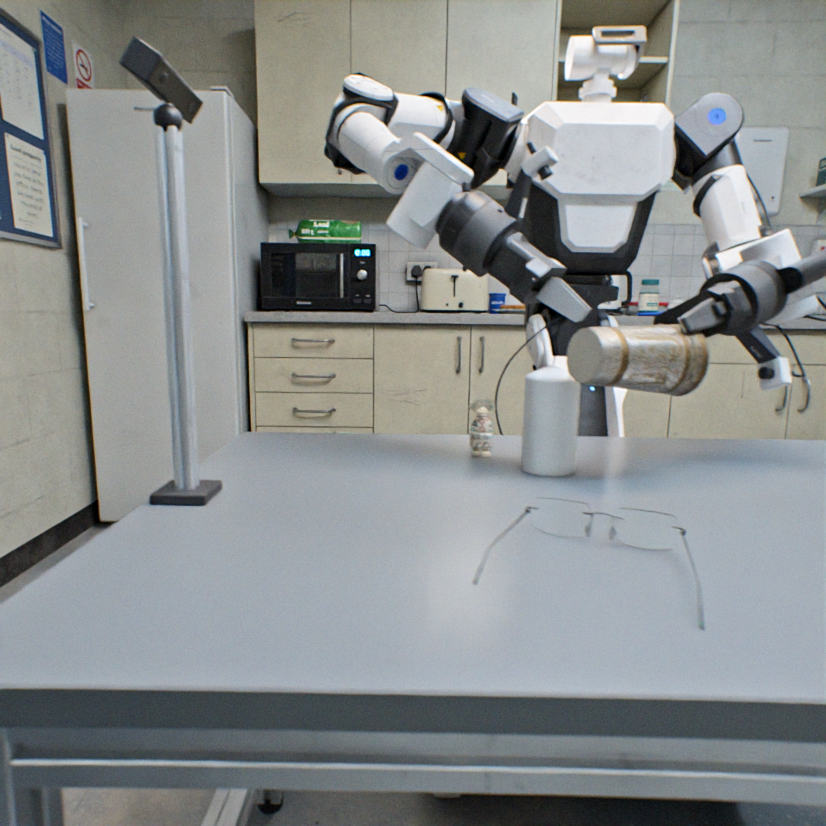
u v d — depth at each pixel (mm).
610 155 1042
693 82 2793
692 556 512
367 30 2458
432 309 2579
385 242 2920
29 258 2095
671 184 2871
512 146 1097
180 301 611
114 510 2471
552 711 325
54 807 392
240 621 395
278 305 2546
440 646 368
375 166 835
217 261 2292
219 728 329
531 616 406
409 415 2489
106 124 2207
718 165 1085
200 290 2312
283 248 2504
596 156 1043
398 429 2499
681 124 1082
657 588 450
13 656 352
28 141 2065
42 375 2179
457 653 361
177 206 595
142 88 2809
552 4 2438
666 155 1061
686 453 901
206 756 349
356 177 2561
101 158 2228
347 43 2467
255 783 346
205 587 443
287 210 2903
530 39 2461
